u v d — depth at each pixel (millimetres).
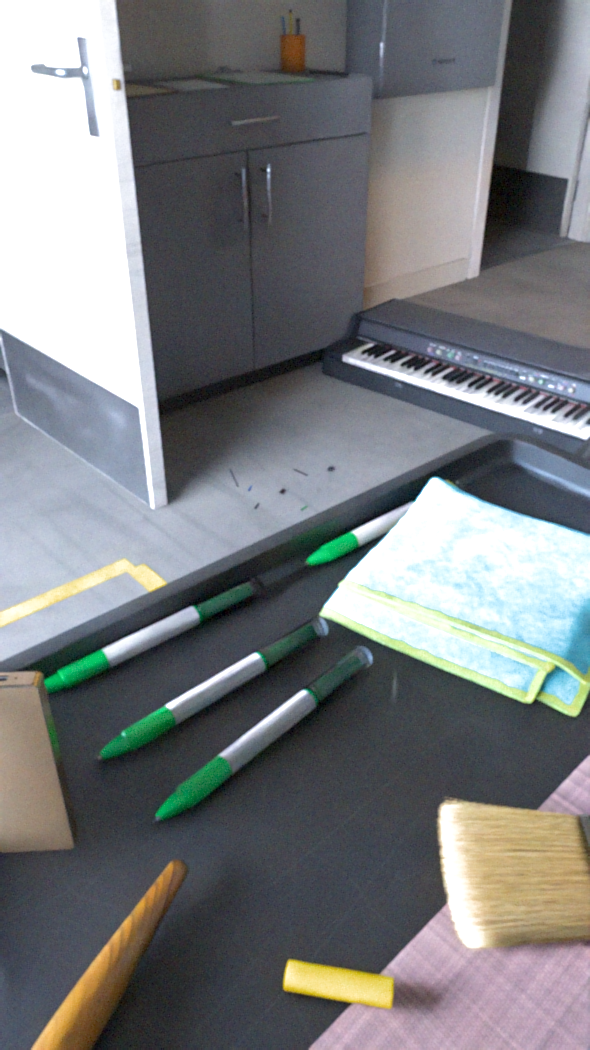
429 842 370
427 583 500
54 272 2108
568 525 582
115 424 2169
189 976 321
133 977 320
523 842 351
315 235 2710
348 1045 299
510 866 342
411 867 359
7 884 353
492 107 3508
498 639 459
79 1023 291
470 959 324
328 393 2823
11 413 2697
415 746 416
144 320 1929
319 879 355
